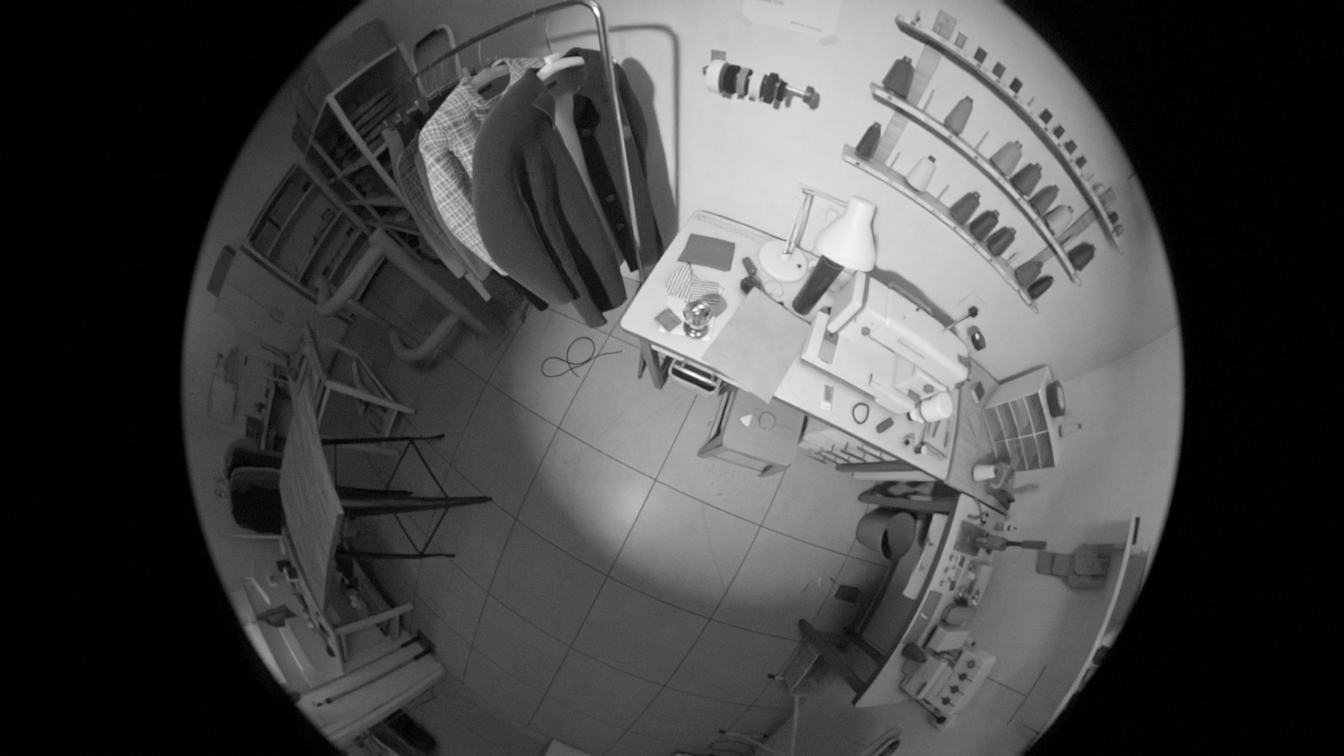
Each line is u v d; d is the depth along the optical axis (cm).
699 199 93.3
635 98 52.5
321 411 68.9
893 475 104.3
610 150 56.8
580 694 100.7
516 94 26.5
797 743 68.0
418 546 121.9
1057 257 25.2
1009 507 60.1
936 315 81.1
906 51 16.4
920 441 70.9
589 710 96.3
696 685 106.2
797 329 79.2
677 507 137.3
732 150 68.0
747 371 76.0
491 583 120.8
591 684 104.1
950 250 56.3
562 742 80.6
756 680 106.4
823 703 84.8
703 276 84.3
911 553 112.8
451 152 35.6
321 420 69.3
